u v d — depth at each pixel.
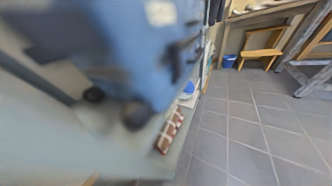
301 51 0.782
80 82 0.378
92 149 0.080
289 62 0.811
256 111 0.631
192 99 0.741
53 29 0.065
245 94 0.779
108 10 0.078
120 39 0.093
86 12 0.079
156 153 0.474
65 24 0.069
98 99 0.308
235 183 0.388
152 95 0.157
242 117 0.619
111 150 0.097
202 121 0.664
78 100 0.375
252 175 0.395
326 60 0.706
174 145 0.486
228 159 0.457
